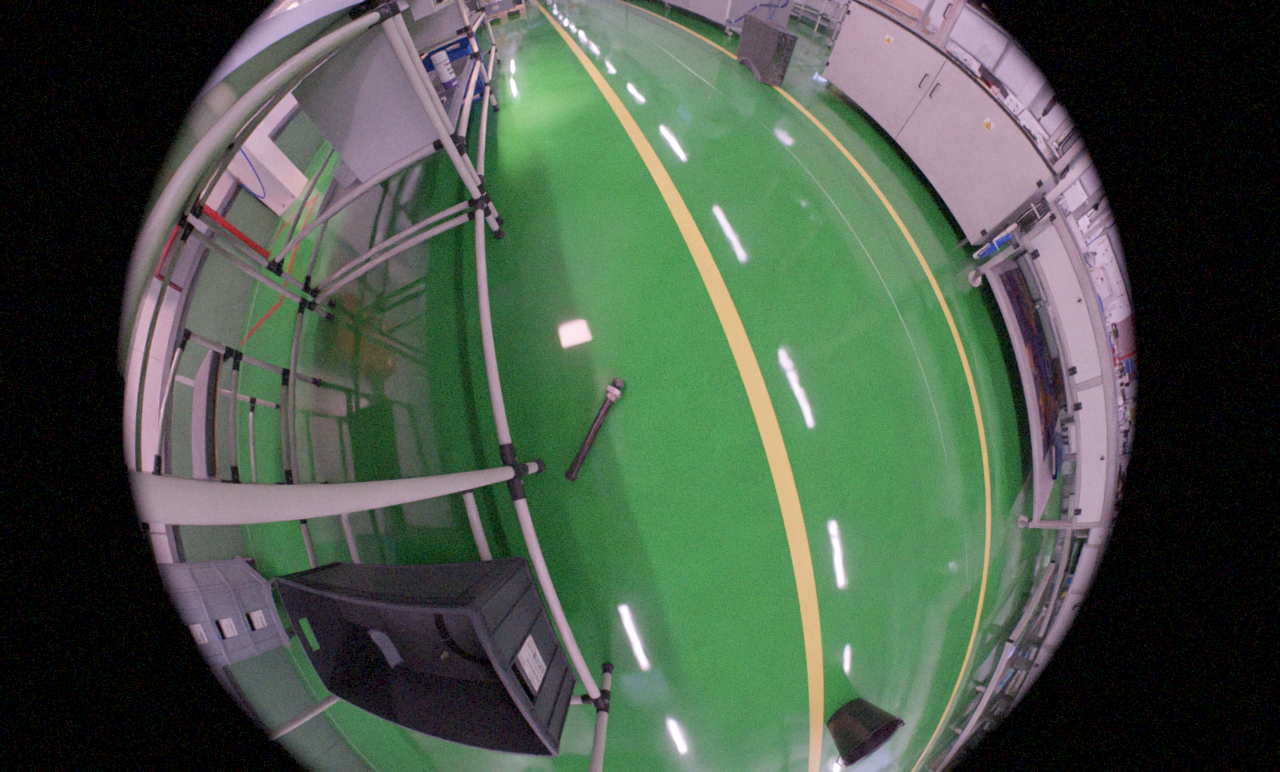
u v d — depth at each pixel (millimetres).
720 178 1051
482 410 836
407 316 920
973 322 901
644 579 715
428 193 1083
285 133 979
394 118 450
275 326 956
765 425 814
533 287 930
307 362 890
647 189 1030
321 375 873
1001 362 842
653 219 991
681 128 1147
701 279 928
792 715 519
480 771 395
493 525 753
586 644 659
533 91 1304
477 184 787
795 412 821
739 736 509
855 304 909
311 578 363
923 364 849
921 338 877
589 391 846
